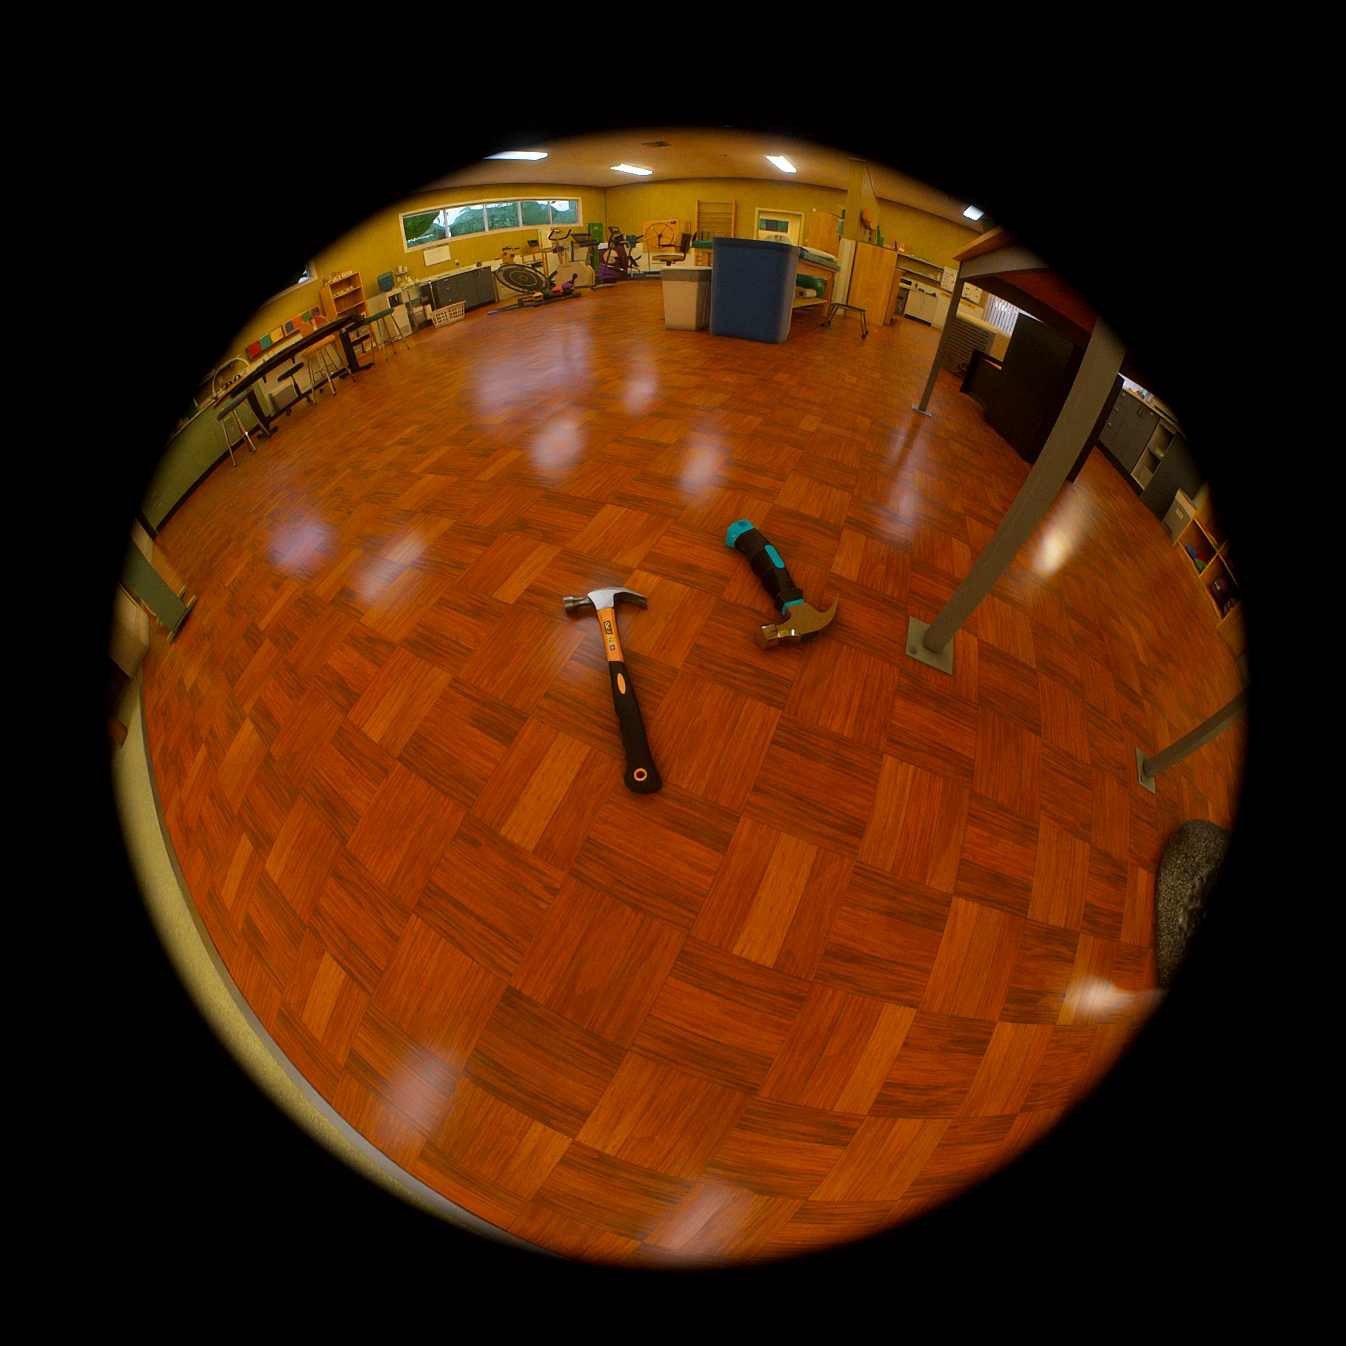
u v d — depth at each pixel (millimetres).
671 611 607
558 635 584
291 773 459
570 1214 185
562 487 786
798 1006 349
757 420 978
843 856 432
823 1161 234
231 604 676
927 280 4175
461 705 525
